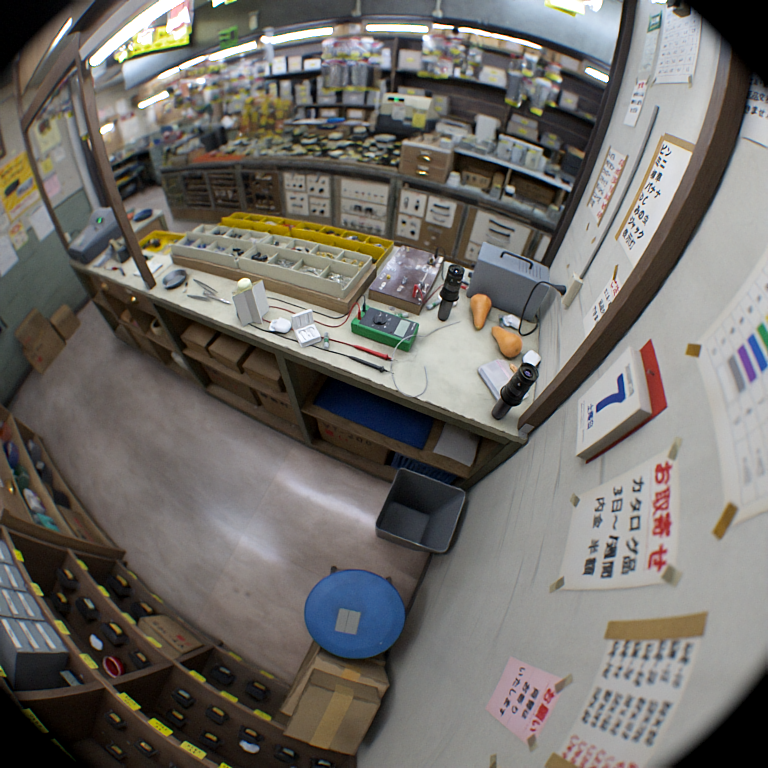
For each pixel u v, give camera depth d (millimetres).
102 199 1646
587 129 1814
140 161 3592
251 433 1467
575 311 642
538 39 731
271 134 2244
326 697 464
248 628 928
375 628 673
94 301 1432
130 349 1716
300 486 1339
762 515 68
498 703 226
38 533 497
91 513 1062
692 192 174
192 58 1267
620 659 128
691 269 223
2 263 897
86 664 221
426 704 382
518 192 1778
